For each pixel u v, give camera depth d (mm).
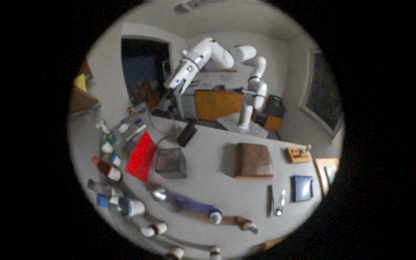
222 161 245
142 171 166
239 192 147
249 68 1277
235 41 945
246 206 105
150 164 223
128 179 144
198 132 383
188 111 2049
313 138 299
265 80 1264
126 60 1196
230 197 139
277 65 864
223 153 273
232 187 164
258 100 385
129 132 343
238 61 253
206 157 263
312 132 333
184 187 171
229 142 316
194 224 76
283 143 257
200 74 1842
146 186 149
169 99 201
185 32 831
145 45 1480
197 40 1172
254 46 849
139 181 156
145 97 2742
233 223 70
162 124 465
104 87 269
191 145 314
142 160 185
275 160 201
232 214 95
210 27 704
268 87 1324
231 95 1384
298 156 146
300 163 133
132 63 1550
